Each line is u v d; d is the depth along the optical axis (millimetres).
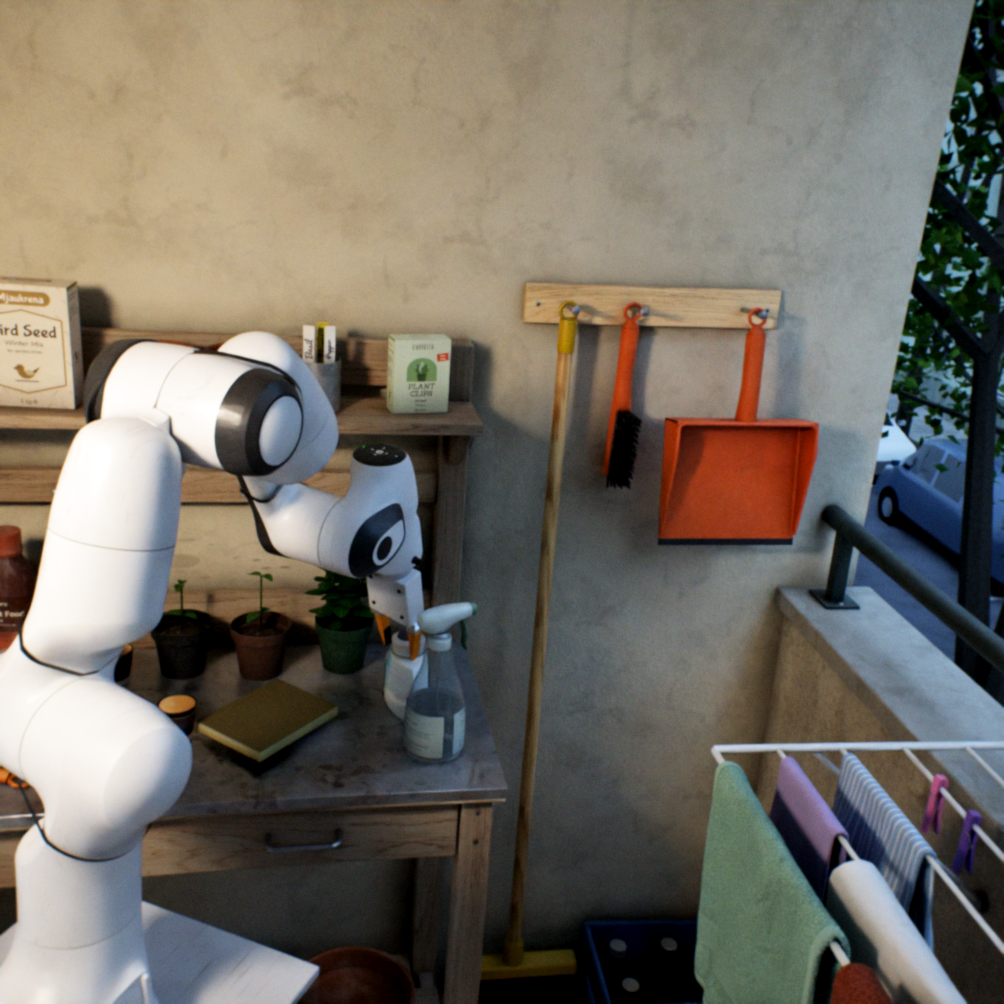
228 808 1509
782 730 2096
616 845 2207
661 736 2140
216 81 1640
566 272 1811
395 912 2177
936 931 1630
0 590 1702
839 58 1768
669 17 1708
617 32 1703
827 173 1825
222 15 1614
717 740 2163
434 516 1897
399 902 2171
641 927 2244
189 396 1093
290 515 1485
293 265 1740
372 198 1725
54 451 1780
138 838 1142
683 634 2073
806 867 1288
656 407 1913
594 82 1721
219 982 1300
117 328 1732
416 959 2160
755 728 2167
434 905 2127
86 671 1126
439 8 1653
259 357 1196
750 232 1837
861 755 1819
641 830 2205
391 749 1637
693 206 1808
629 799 2177
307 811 1557
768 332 1900
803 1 1732
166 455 1065
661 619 2055
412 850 1605
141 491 1049
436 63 1677
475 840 1611
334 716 1679
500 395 1862
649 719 2123
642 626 2054
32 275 1689
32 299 1575
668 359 1888
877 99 1799
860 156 1825
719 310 1856
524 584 1987
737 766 1337
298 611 1899
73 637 1061
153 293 1723
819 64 1766
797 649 2034
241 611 1882
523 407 1876
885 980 1111
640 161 1771
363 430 1669
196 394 1092
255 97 1654
